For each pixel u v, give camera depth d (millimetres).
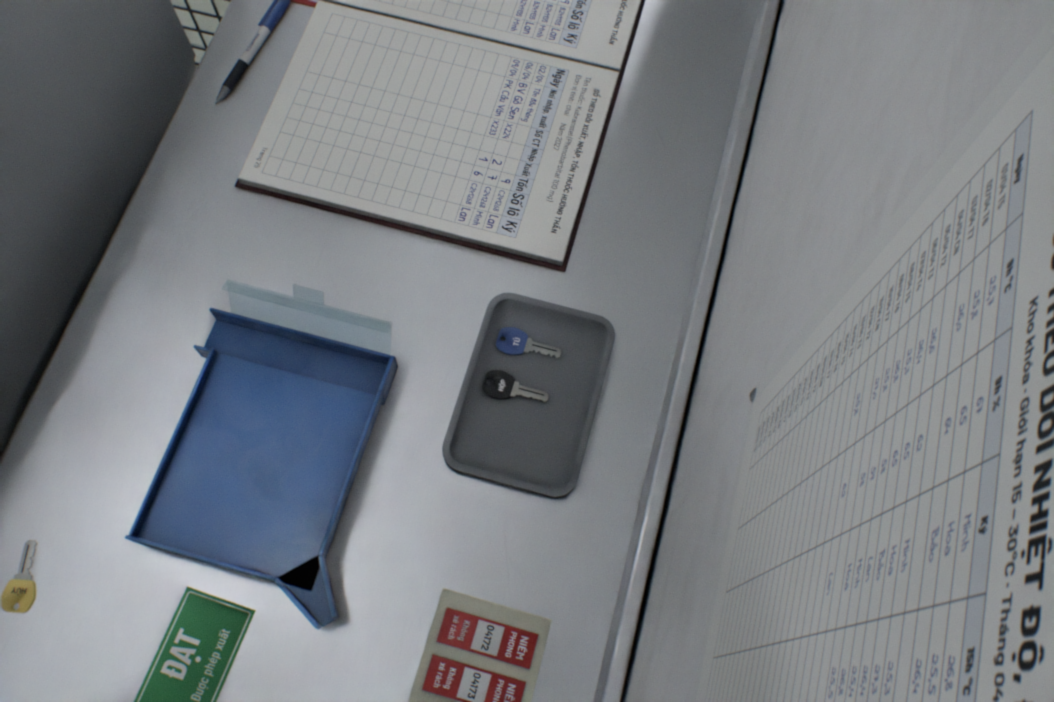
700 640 430
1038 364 170
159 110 956
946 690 171
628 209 827
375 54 871
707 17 905
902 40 355
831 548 261
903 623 198
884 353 261
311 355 769
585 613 701
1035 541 154
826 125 466
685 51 890
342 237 813
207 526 705
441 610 699
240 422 735
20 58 733
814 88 535
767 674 292
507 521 725
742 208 723
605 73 866
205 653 686
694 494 567
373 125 842
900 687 191
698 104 869
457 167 828
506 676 682
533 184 823
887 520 224
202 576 707
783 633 286
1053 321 168
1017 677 148
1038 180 191
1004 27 246
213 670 682
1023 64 217
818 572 267
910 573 202
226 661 685
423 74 863
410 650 690
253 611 698
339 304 790
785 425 358
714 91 874
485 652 687
